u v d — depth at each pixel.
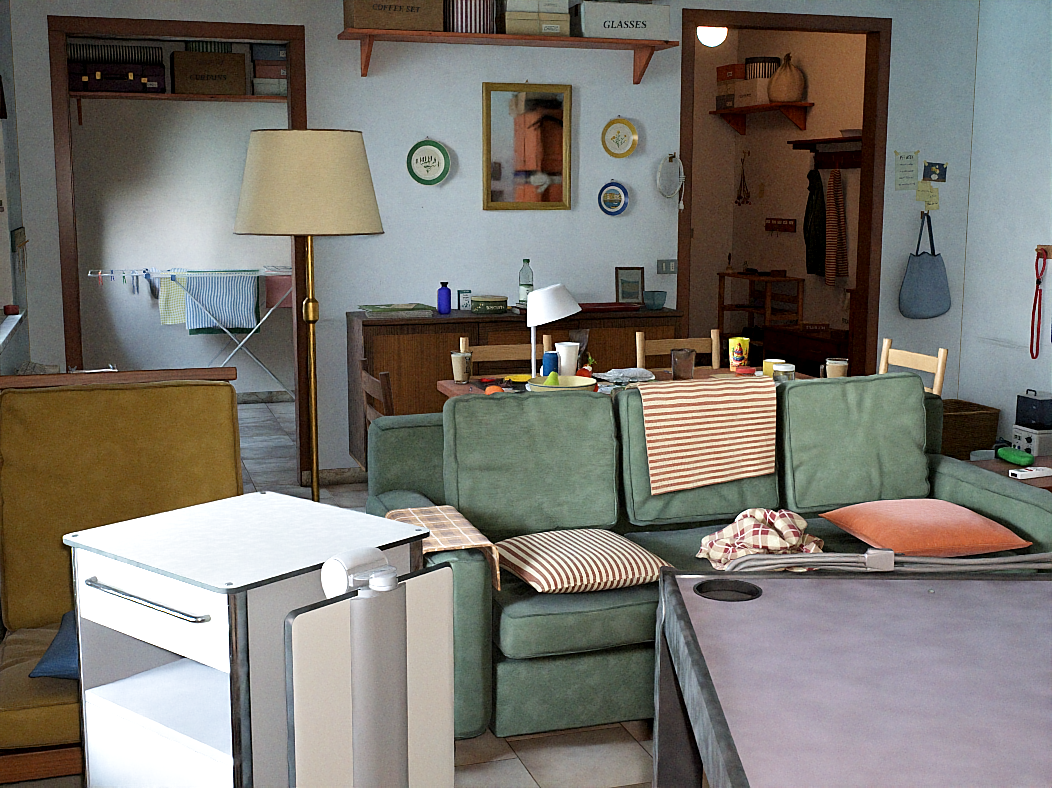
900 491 3.977
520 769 3.242
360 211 3.350
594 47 6.381
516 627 3.094
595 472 3.680
